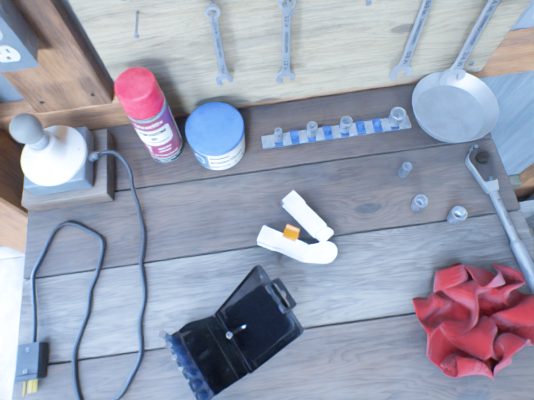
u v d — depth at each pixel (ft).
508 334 1.967
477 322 2.059
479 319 2.129
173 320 2.228
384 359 2.100
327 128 2.549
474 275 2.077
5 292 5.207
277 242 2.234
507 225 2.275
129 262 2.361
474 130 2.502
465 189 2.416
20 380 2.071
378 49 2.306
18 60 1.877
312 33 2.128
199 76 2.318
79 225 2.437
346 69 2.430
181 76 2.299
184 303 2.258
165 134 2.318
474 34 2.158
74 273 2.358
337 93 2.731
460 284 2.061
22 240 3.148
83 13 1.832
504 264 2.243
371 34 2.190
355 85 2.586
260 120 2.667
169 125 2.301
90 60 2.235
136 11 1.861
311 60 2.317
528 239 2.287
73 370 2.138
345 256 2.306
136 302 2.275
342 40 2.203
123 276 2.333
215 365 2.020
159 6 1.852
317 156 2.548
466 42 2.214
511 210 2.362
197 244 2.379
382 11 2.050
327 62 2.351
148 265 2.348
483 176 2.382
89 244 2.415
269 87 2.490
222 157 2.392
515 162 4.583
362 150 2.547
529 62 2.691
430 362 2.083
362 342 2.136
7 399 4.745
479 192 2.404
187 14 1.914
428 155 2.510
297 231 2.227
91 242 2.419
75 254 2.397
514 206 2.362
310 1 1.936
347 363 2.102
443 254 2.282
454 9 2.099
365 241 2.332
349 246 2.326
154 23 1.937
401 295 2.212
